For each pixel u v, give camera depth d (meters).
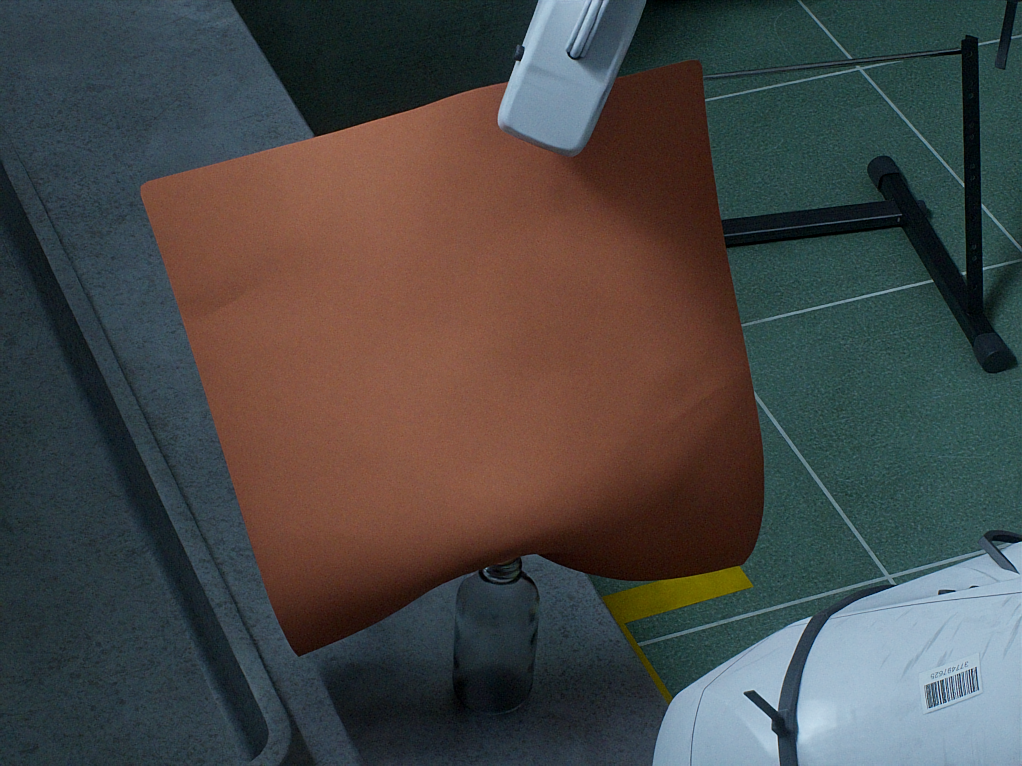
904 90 3.343
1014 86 3.360
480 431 1.218
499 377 1.214
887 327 2.996
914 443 2.854
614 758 1.312
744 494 1.298
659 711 1.336
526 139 1.056
